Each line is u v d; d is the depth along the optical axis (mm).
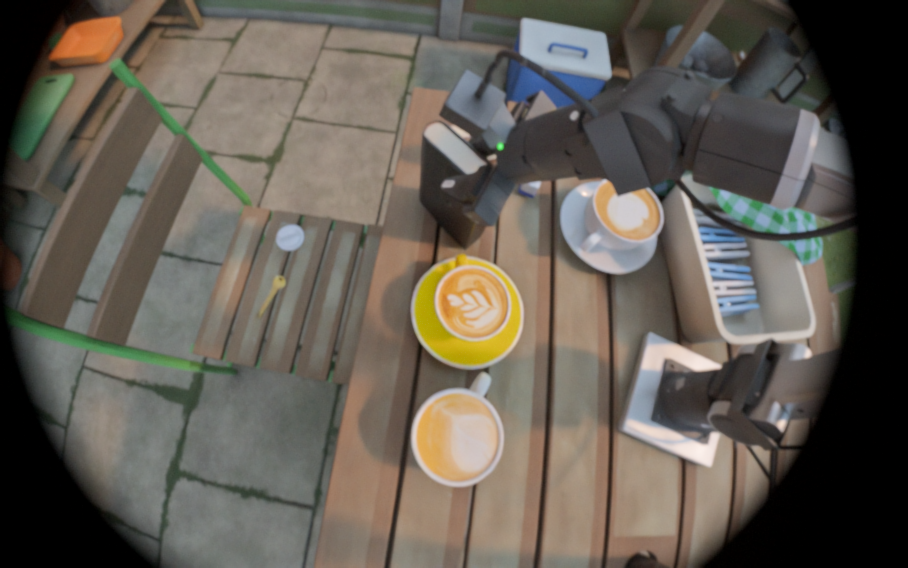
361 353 482
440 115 322
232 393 1107
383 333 494
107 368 1106
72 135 1478
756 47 1221
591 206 505
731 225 217
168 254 1278
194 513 959
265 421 1081
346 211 1379
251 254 814
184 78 1625
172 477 993
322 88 1620
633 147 215
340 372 723
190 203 1365
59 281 446
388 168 1477
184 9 1652
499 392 470
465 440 393
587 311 518
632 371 486
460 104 306
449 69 1699
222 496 986
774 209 498
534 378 478
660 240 568
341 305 777
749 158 181
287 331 750
